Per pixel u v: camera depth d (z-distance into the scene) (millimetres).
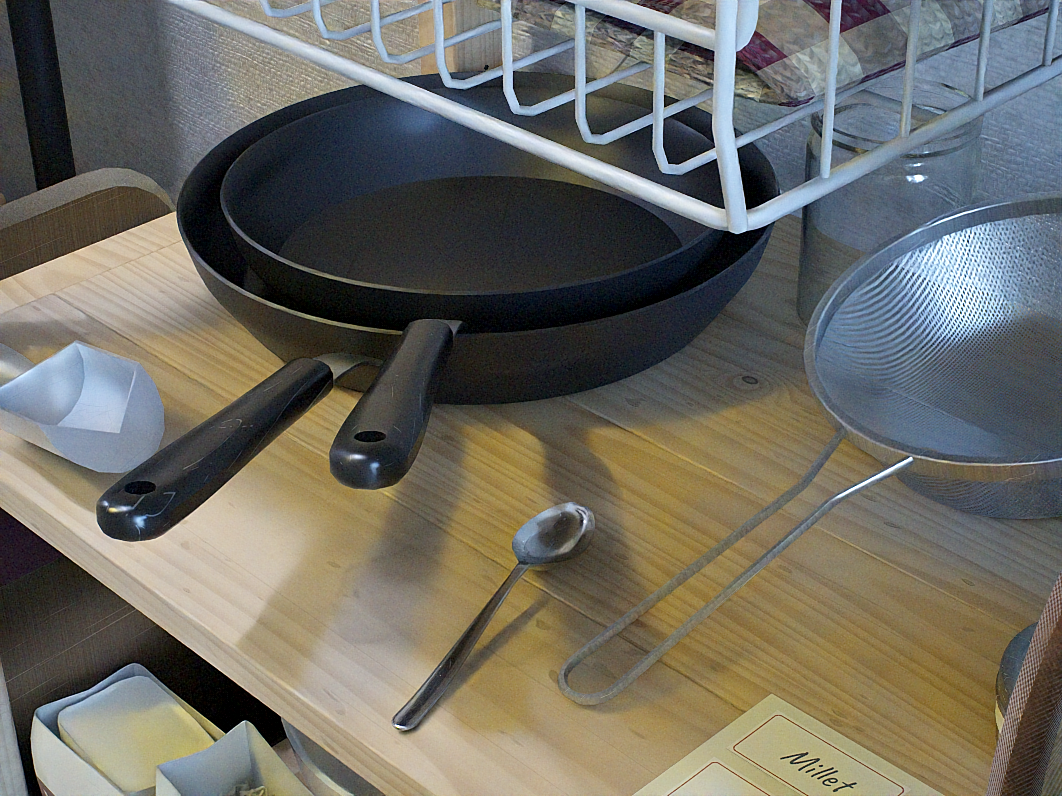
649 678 692
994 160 934
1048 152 910
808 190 459
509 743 665
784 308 916
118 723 1006
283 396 731
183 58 1420
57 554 1090
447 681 687
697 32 430
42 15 1389
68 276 957
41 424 775
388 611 728
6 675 1125
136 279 952
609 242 949
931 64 939
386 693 688
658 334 832
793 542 760
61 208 1026
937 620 717
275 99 1355
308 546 763
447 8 1069
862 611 722
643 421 835
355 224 970
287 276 847
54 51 1409
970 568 743
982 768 650
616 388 859
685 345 879
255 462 814
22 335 908
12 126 1656
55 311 927
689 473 801
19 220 1010
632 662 700
